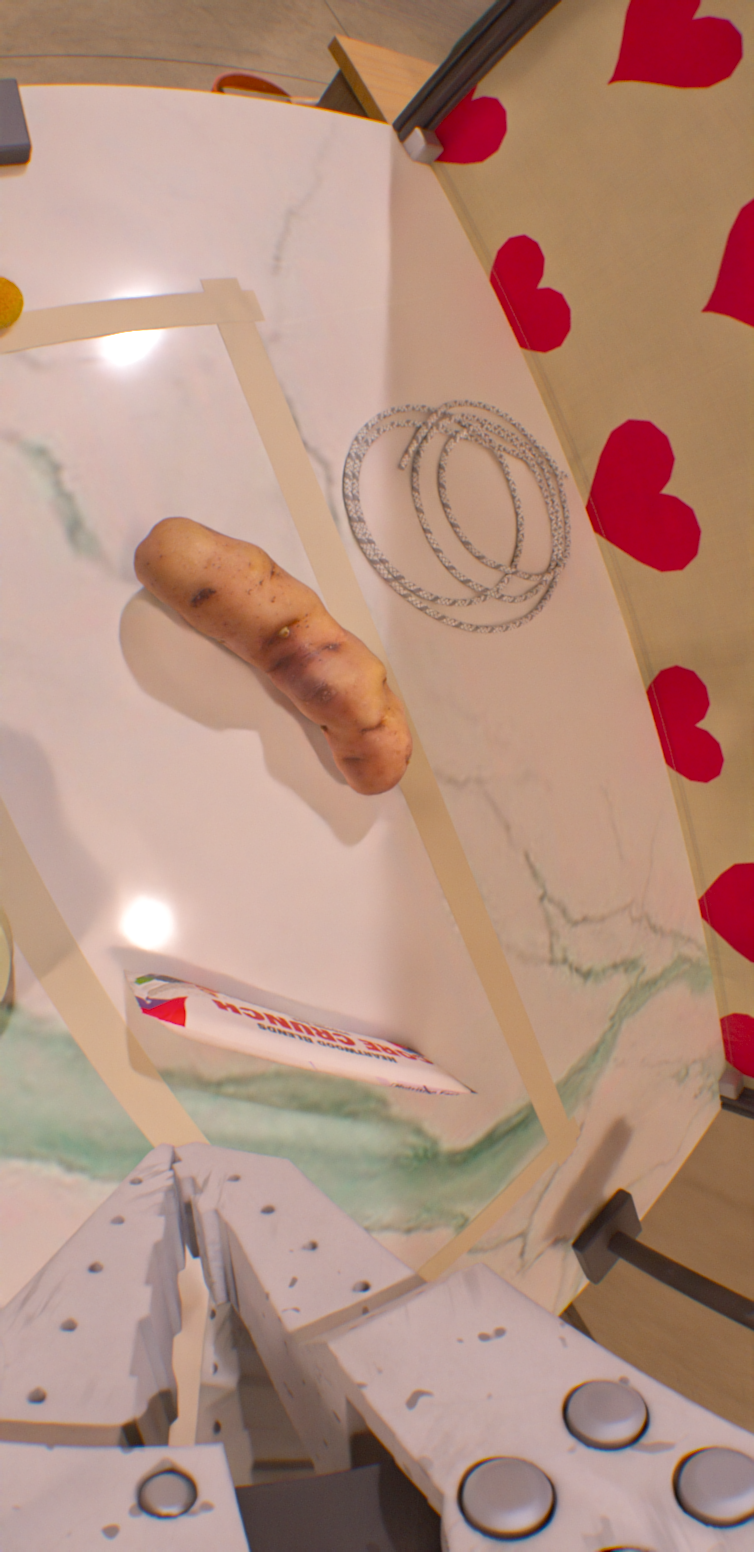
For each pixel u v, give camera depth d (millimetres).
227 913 220
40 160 172
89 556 196
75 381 191
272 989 227
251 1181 70
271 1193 67
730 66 160
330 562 254
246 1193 67
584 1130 335
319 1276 50
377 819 261
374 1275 51
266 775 233
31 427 182
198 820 216
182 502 217
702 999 421
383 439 273
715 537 302
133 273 202
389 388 277
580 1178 333
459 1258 273
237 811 225
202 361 221
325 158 261
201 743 218
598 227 260
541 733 322
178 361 215
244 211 232
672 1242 781
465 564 298
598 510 353
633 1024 365
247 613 190
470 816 291
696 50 165
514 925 304
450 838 283
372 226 277
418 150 291
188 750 215
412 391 286
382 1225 247
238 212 230
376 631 265
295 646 207
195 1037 169
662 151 211
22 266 174
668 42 170
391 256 284
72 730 191
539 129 247
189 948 210
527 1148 305
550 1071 317
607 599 366
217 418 225
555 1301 319
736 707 335
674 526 319
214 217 223
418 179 301
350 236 268
